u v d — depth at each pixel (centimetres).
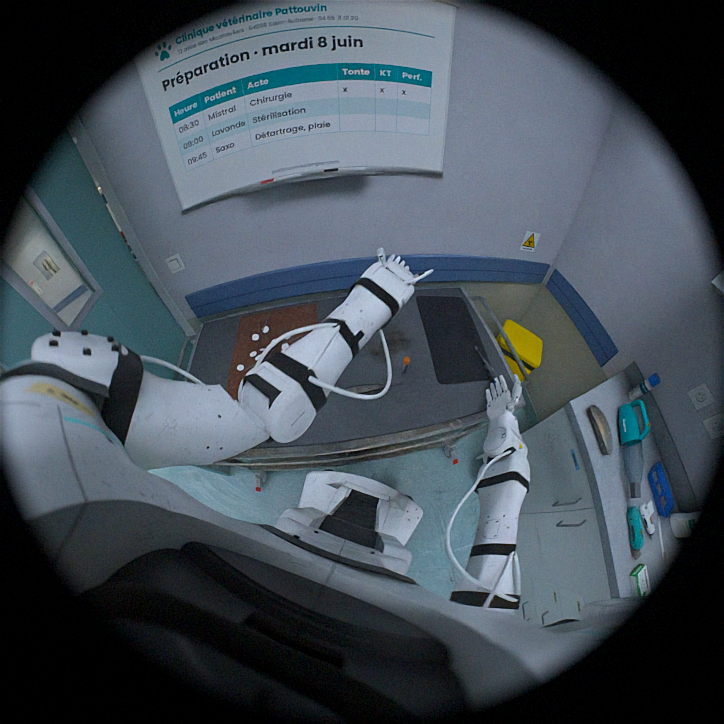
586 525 33.7
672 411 27.8
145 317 67.1
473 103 33.8
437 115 39.1
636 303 44.5
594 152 34.1
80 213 23.2
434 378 69.8
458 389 67.3
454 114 38.6
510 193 62.9
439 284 104.3
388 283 42.3
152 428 12.5
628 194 30.5
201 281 78.7
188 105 22.5
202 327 85.7
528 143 42.0
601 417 44.1
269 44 15.4
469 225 77.6
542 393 121.7
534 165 49.5
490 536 24.5
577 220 65.0
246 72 20.7
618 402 47.4
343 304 39.3
